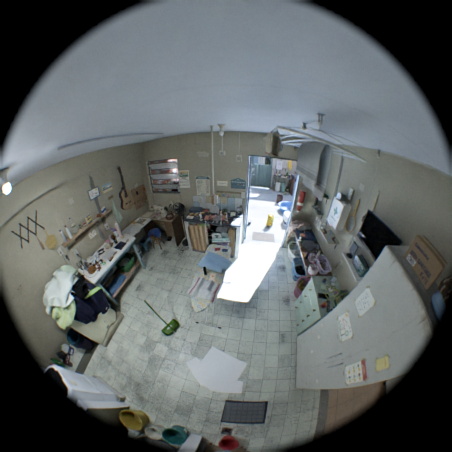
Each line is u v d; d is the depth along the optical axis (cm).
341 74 13.9
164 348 137.1
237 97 52.2
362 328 47.3
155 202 338.8
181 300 214.8
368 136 54.4
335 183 179.2
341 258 149.9
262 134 216.9
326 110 45.7
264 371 111.8
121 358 102.4
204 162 264.9
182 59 18.1
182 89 38.7
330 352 66.0
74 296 89.6
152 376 93.8
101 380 51.3
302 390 73.0
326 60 11.4
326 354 69.3
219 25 7.4
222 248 206.5
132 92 29.8
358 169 118.0
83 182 150.1
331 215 172.6
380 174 80.4
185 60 18.8
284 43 10.7
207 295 136.8
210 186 289.8
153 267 275.4
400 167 51.1
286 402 62.6
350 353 44.4
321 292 136.7
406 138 20.1
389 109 13.8
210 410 61.6
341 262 147.5
